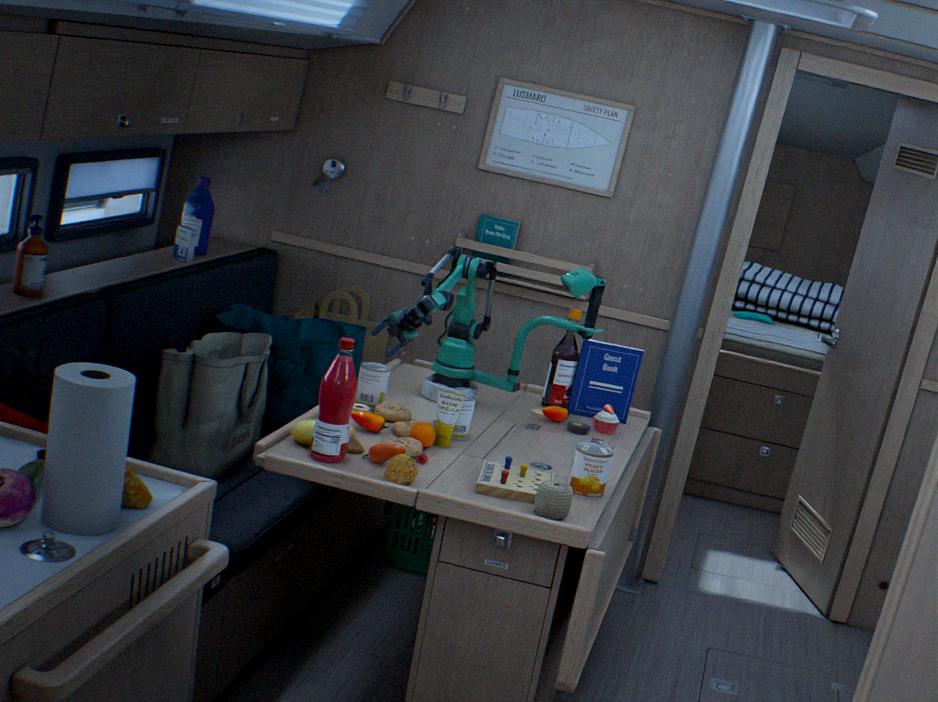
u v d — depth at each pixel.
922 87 3.902
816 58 3.883
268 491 3.027
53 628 1.411
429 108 3.922
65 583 1.417
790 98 5.985
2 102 2.286
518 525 2.567
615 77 3.905
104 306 2.892
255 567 2.871
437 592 2.663
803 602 4.403
